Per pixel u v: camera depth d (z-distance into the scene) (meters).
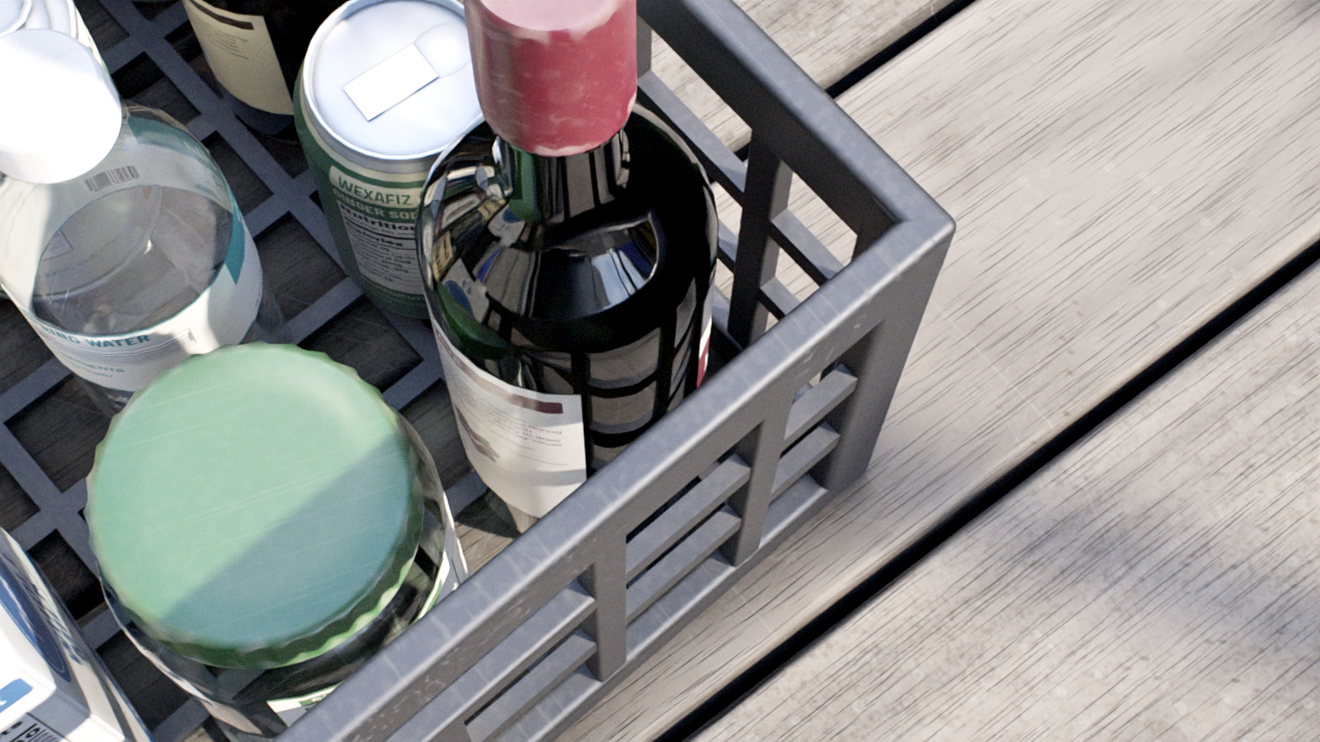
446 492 0.664
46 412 0.678
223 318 0.571
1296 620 0.660
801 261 0.569
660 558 0.663
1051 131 0.717
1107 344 0.691
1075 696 0.651
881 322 0.511
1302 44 0.730
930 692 0.650
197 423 0.513
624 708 0.647
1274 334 0.693
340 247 0.648
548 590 0.473
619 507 0.462
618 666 0.625
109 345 0.551
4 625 0.477
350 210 0.599
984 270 0.699
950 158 0.713
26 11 0.595
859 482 0.673
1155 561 0.666
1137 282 0.698
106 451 0.510
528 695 0.571
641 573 0.655
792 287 0.696
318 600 0.498
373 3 0.590
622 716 0.646
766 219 0.566
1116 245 0.703
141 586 0.498
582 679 0.627
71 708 0.510
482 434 0.571
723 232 0.619
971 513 0.940
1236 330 0.694
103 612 0.649
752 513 0.588
